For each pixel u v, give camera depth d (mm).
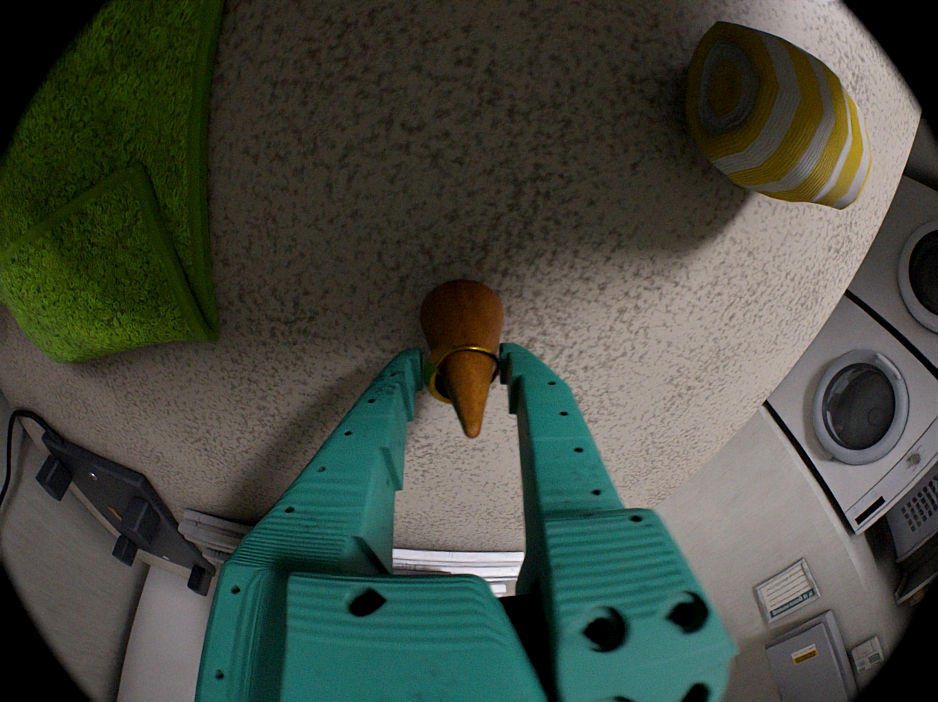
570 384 137
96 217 63
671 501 1792
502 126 79
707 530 1477
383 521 60
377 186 86
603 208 94
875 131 62
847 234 95
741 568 1192
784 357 140
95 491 172
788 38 51
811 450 1101
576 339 124
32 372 107
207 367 119
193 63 52
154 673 230
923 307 598
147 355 112
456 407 80
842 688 385
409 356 90
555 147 83
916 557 625
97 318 77
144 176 65
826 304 120
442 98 73
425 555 227
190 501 190
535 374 81
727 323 124
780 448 1205
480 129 79
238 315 106
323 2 52
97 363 111
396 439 72
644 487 202
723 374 143
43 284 58
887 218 757
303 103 69
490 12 59
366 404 74
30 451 152
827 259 104
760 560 1111
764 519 1175
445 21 60
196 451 153
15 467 128
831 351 1083
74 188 54
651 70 68
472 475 172
